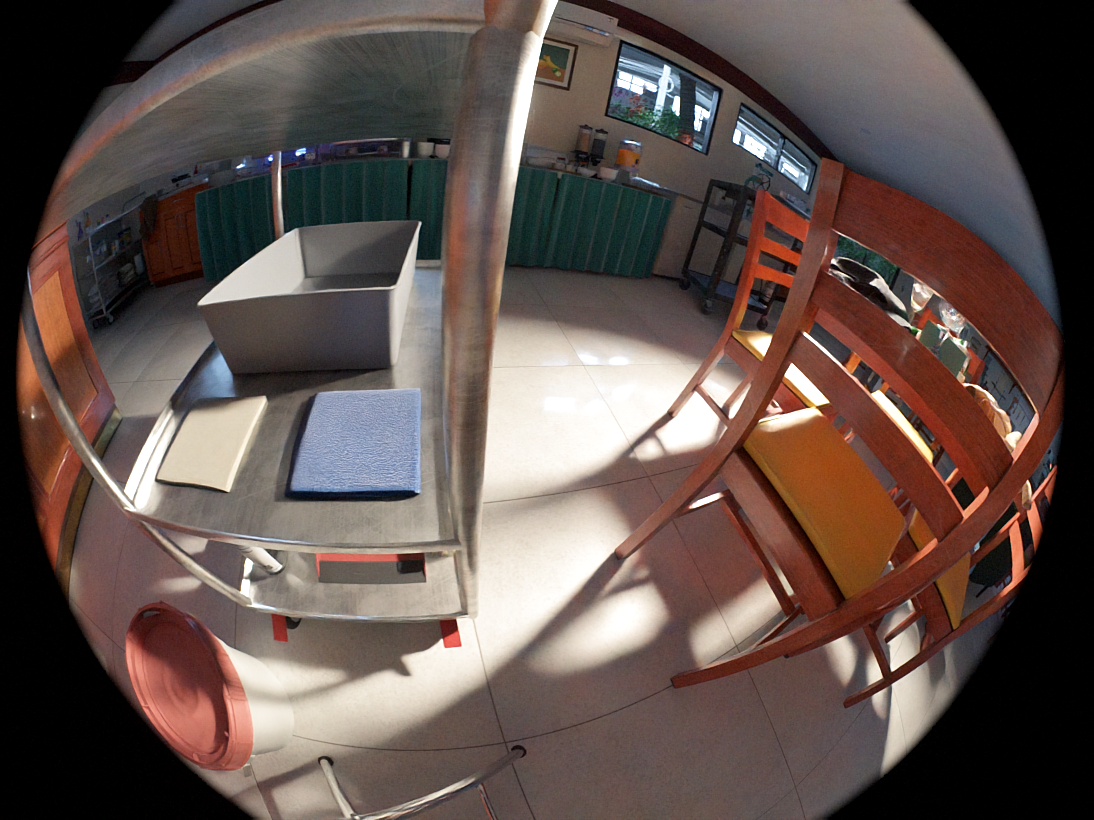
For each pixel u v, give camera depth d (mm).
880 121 1096
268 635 367
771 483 433
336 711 298
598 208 2144
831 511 357
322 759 174
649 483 945
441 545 241
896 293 2645
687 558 741
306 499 251
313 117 178
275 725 171
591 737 358
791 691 369
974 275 74
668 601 637
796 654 431
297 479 254
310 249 611
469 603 385
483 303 121
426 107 203
